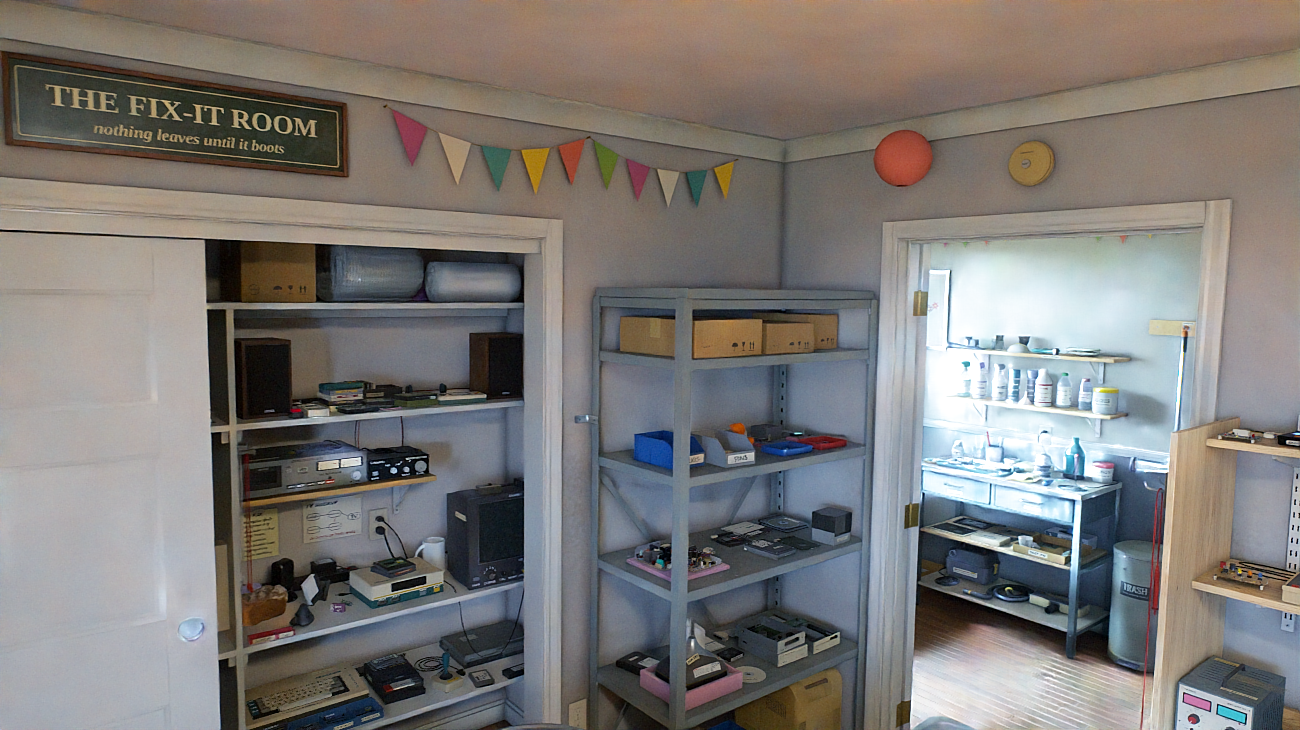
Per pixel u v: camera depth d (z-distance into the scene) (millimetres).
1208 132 2138
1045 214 2459
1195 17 1731
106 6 1754
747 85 2351
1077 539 4148
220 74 2004
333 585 2951
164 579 2035
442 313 3211
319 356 2951
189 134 1965
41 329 1845
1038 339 4741
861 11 1722
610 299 2643
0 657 1842
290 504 2927
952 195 2710
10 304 1809
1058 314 4646
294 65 2090
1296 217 2002
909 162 2434
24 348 1828
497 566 2956
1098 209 2341
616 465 2657
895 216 2883
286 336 2876
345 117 2181
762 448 2835
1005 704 3730
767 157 3199
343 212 2199
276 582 2752
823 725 3017
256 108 2052
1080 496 4108
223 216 2023
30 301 1832
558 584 2723
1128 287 4355
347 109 2199
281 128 2092
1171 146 2206
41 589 1881
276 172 2100
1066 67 2122
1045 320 4705
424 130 2322
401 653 3220
